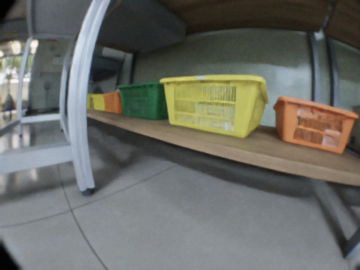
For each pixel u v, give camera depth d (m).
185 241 0.189
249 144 0.210
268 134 0.348
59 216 0.153
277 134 0.370
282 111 0.253
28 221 0.082
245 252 0.158
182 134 0.242
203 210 0.279
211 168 0.516
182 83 0.301
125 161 0.491
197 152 0.695
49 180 0.240
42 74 2.057
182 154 0.645
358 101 0.337
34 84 1.902
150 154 0.600
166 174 0.437
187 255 0.159
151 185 0.361
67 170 0.326
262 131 0.401
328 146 0.196
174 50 1.050
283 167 0.144
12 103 0.909
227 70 0.835
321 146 0.203
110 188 0.308
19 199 0.106
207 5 0.517
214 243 0.186
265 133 0.362
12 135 0.394
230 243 0.184
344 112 0.147
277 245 0.157
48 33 0.417
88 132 0.846
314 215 0.204
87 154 0.246
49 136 0.597
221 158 0.634
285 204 0.279
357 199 0.163
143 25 0.558
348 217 0.126
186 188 0.367
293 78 0.608
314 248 0.110
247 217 0.252
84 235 0.144
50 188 0.214
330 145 0.193
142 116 0.445
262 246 0.164
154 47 0.875
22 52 0.771
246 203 0.304
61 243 0.099
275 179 0.429
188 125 0.324
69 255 0.087
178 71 1.052
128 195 0.298
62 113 0.743
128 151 0.601
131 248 0.155
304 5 0.260
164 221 0.235
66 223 0.147
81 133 0.229
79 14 0.406
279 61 0.637
